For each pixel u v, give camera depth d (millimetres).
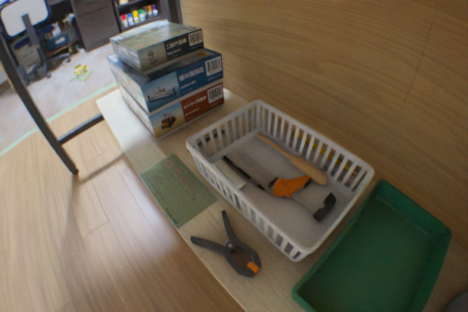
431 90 255
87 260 480
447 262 245
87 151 772
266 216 259
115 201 611
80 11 1470
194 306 415
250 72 579
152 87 392
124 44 407
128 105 598
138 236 534
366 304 233
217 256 305
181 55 432
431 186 324
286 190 356
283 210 350
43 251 484
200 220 347
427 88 260
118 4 2005
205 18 588
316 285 262
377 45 292
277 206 355
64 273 447
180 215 354
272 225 255
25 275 422
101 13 1620
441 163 290
